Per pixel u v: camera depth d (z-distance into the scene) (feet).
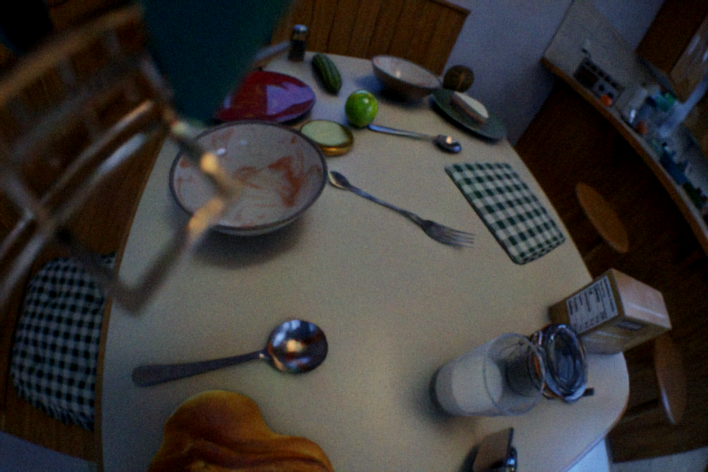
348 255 0.951
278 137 0.986
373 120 1.376
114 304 0.647
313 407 0.649
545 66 3.896
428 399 0.720
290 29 3.105
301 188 0.953
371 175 1.216
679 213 2.213
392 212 1.114
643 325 0.661
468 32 3.411
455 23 3.250
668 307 2.330
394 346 0.799
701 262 1.842
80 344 1.138
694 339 1.790
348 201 1.094
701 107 3.920
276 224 0.714
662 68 2.708
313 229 0.979
